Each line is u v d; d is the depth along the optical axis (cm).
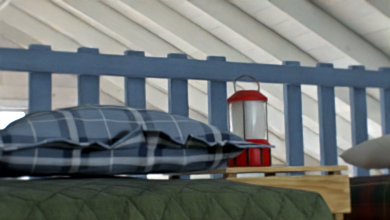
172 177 192.8
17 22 721.5
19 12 723.5
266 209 106.4
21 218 89.4
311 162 796.7
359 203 195.3
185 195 101.3
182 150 116.5
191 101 732.8
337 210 179.7
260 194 107.4
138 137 113.5
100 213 94.4
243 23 539.6
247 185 111.7
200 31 596.2
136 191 99.4
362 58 506.6
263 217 105.4
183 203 100.6
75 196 94.7
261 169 170.3
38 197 92.4
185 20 590.5
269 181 171.0
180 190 102.2
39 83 293.9
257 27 545.3
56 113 116.1
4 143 104.9
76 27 682.1
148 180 114.4
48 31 735.9
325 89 363.8
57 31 740.5
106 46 694.6
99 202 95.1
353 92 372.7
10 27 763.9
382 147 196.9
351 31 504.3
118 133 114.9
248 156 184.5
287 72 348.7
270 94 623.5
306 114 639.3
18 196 91.6
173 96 322.4
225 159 120.2
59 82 787.7
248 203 105.5
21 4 659.0
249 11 537.7
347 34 502.3
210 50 598.9
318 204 111.4
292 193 110.4
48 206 91.7
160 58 316.8
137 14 622.6
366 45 509.6
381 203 187.8
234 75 334.2
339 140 717.1
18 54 286.9
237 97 187.4
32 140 107.6
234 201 104.6
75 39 742.9
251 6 529.3
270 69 344.2
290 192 110.6
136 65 310.9
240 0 527.3
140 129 113.4
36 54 290.4
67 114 114.6
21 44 767.7
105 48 693.9
